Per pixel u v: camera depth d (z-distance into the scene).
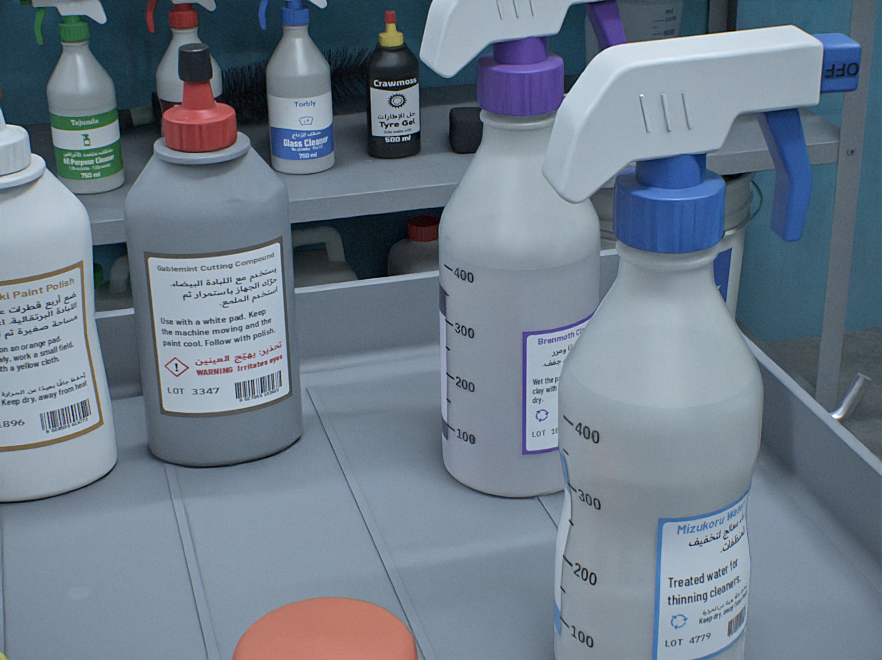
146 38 2.291
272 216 0.696
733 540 0.546
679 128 0.494
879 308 2.861
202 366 0.709
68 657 0.601
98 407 0.710
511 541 0.672
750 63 0.490
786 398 0.707
